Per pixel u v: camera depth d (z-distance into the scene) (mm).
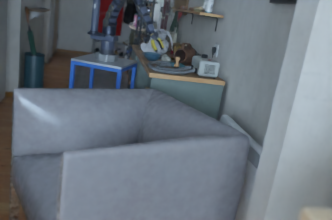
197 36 3089
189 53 2667
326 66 1047
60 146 1543
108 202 1055
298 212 1187
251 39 1982
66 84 4645
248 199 1648
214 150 1224
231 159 1282
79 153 969
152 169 1105
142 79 3108
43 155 1514
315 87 1062
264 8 1859
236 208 1384
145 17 2356
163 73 2207
